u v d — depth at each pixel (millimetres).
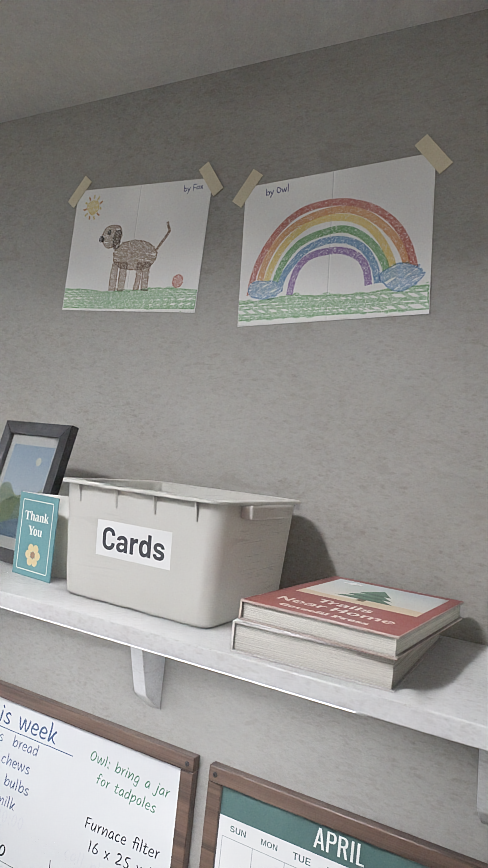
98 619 711
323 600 680
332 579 812
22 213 1224
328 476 884
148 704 986
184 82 1061
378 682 577
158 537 736
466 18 843
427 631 647
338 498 875
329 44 934
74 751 1044
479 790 717
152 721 990
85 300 1125
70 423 1121
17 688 1116
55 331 1157
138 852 970
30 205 1215
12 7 926
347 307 889
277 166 963
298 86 956
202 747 944
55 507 858
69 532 807
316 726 864
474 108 829
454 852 763
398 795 805
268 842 871
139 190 1086
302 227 932
